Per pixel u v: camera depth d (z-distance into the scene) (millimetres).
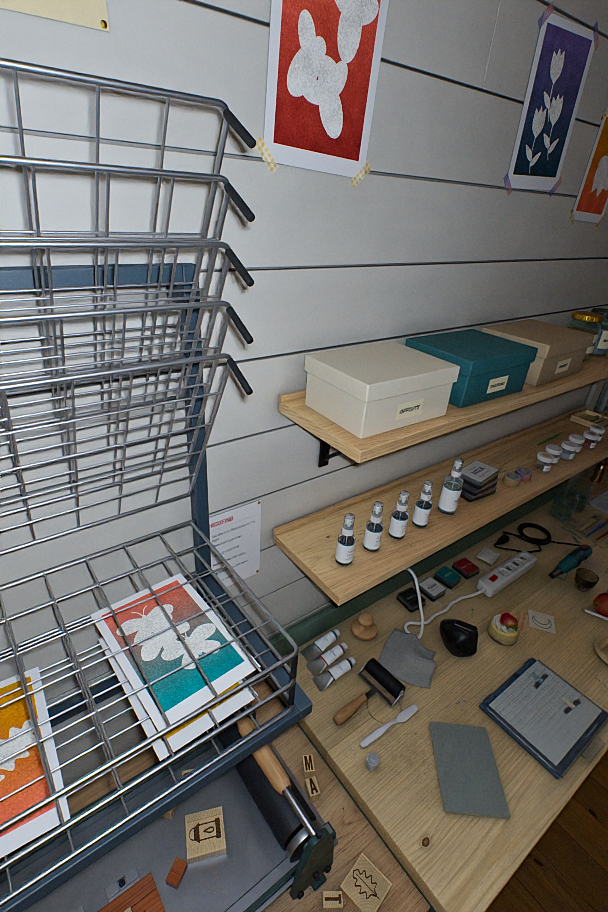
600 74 993
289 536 985
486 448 1391
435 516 1084
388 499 1132
